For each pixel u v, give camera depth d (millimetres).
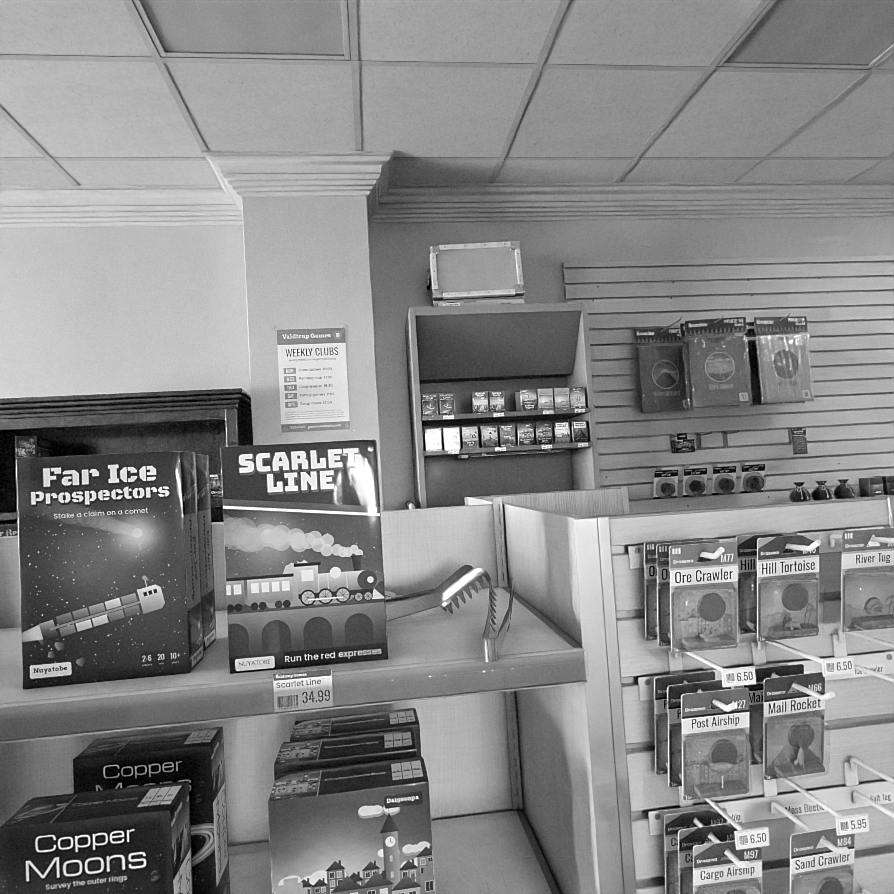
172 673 714
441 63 2041
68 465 713
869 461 3166
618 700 721
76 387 2768
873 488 2975
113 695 653
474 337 2696
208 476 873
